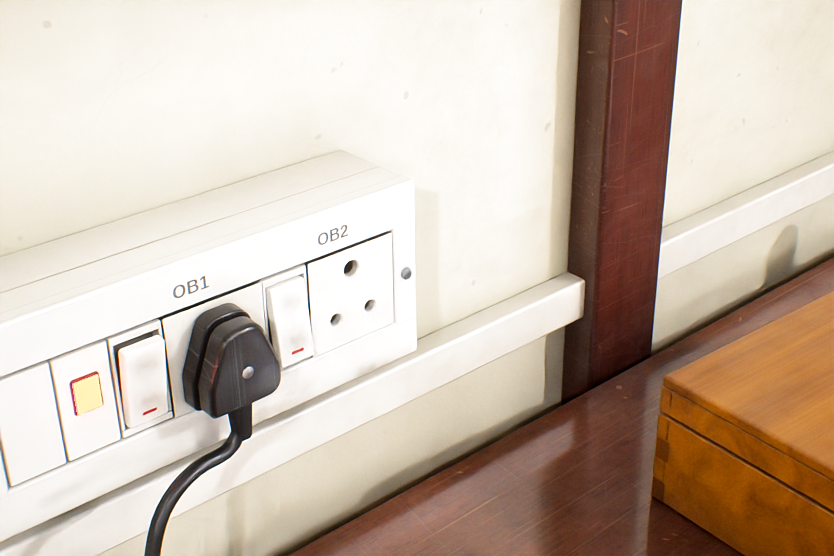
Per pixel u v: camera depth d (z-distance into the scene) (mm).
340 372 537
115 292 442
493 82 617
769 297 807
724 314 859
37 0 441
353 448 642
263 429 572
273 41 517
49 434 445
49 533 507
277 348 501
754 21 756
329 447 629
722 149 783
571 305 702
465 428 702
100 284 441
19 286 442
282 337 500
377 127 574
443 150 610
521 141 647
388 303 543
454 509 611
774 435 539
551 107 654
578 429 673
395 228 529
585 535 592
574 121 671
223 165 522
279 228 485
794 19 787
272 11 511
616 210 684
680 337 829
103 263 458
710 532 590
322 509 642
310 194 515
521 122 642
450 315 658
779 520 550
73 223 482
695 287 819
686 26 711
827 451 527
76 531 517
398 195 523
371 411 617
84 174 478
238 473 569
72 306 432
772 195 814
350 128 563
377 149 579
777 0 766
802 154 855
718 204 797
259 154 533
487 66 610
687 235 760
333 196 512
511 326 671
